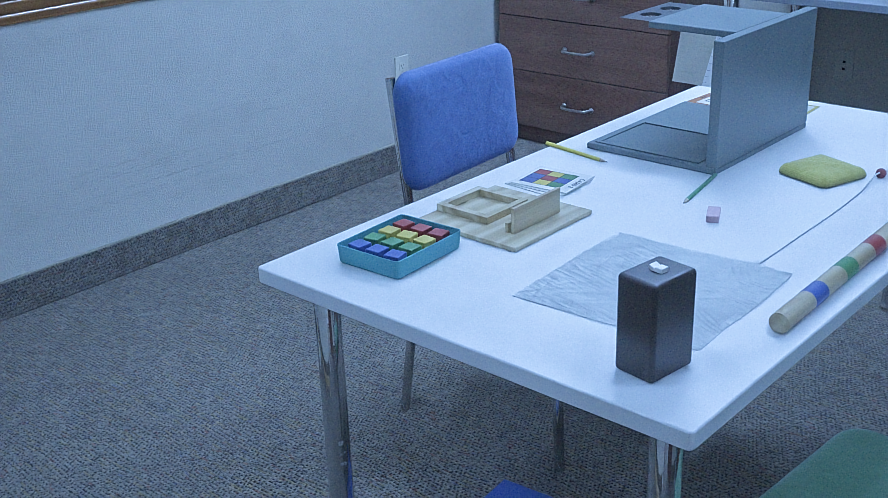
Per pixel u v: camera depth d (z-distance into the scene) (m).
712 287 1.500
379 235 1.642
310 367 2.826
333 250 1.669
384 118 4.128
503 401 2.640
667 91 4.023
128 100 3.284
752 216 1.743
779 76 2.024
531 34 4.343
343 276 1.579
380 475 2.373
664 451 1.275
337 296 1.518
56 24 3.056
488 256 1.629
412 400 2.658
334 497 1.764
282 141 3.776
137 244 3.414
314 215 3.831
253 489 2.340
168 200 3.478
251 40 3.575
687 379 1.279
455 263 1.610
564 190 1.862
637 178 1.926
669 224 1.723
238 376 2.794
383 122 4.129
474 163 2.508
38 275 3.183
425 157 2.367
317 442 2.500
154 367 2.852
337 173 3.994
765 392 2.640
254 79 3.622
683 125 2.168
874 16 3.883
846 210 1.754
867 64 3.952
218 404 2.669
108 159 3.280
